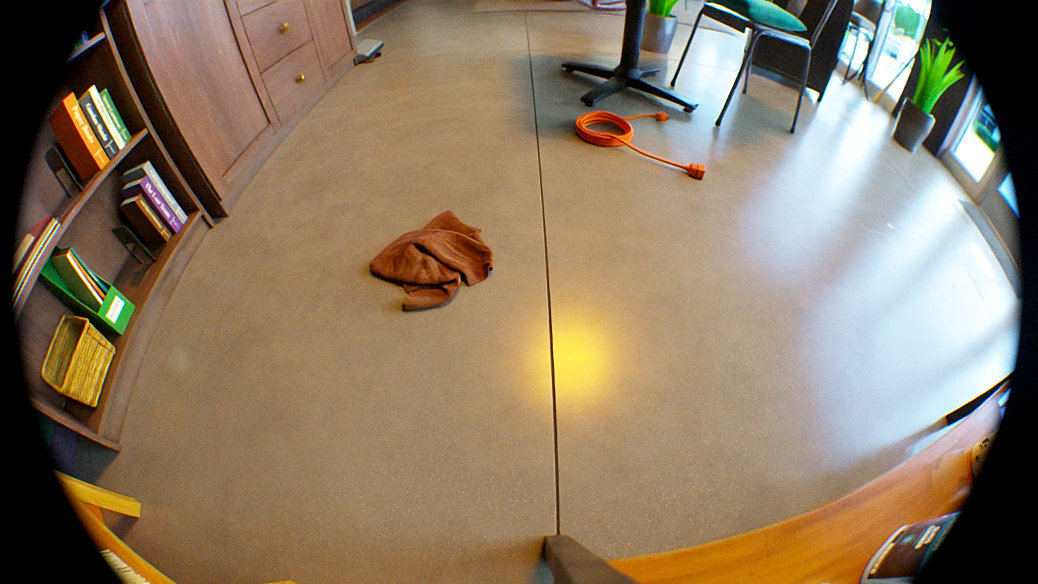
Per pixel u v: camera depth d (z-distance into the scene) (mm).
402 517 458
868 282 700
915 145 1257
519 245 797
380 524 448
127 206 613
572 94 1298
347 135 1170
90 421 388
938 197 1025
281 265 785
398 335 664
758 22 918
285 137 1218
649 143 1064
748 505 435
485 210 871
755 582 199
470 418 565
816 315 651
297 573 374
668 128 1134
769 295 692
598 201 884
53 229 302
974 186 1061
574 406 573
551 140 1069
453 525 454
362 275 757
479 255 765
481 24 2212
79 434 418
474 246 770
